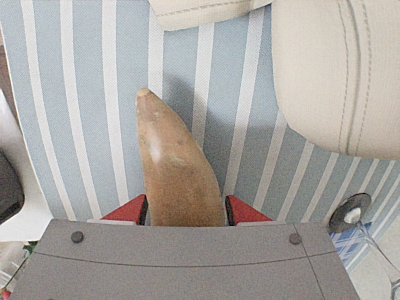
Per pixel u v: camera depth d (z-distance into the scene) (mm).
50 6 101
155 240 90
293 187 179
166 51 122
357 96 77
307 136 109
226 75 131
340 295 64
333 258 79
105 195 179
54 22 106
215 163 165
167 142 114
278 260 81
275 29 87
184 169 121
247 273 77
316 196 187
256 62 126
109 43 118
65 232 89
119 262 79
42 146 153
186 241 90
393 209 209
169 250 86
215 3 77
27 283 64
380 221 219
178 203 124
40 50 115
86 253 81
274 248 86
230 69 129
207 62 126
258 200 186
